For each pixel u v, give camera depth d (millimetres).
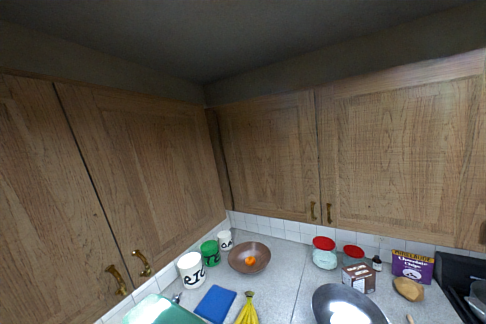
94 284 381
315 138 605
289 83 894
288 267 929
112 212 412
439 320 620
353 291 688
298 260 974
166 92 909
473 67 396
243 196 848
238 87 1038
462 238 491
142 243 473
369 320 620
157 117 529
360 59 732
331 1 505
